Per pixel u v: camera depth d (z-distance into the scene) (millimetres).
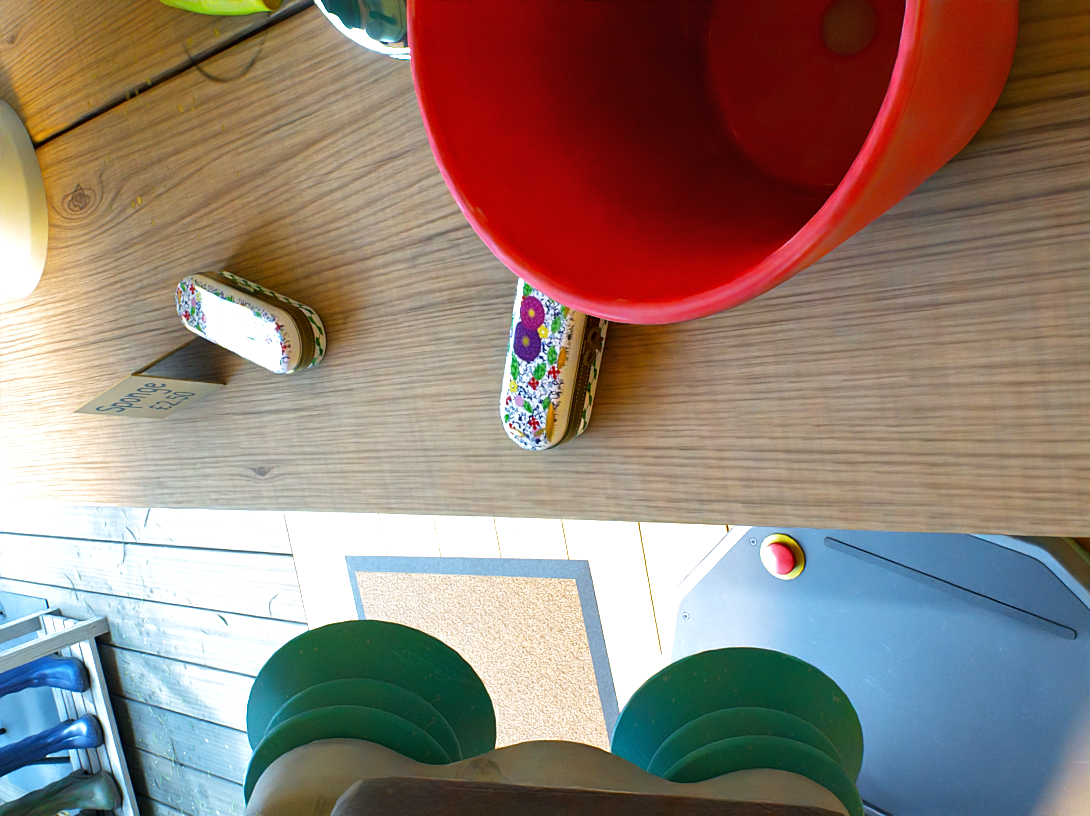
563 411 311
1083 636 867
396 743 120
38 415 587
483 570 1711
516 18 222
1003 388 243
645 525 1472
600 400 321
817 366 272
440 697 130
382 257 372
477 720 134
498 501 361
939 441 255
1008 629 908
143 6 434
